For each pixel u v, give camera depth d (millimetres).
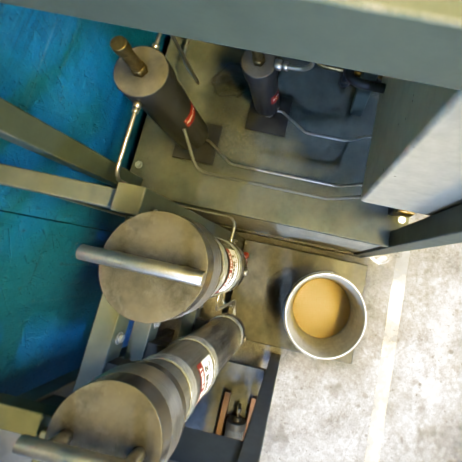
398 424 1326
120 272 374
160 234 381
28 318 780
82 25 761
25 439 316
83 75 795
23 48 632
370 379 1356
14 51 616
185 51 844
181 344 565
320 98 902
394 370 1361
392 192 507
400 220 835
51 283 830
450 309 1401
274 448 1314
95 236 966
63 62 730
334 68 873
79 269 926
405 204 561
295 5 124
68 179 537
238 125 890
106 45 851
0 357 724
